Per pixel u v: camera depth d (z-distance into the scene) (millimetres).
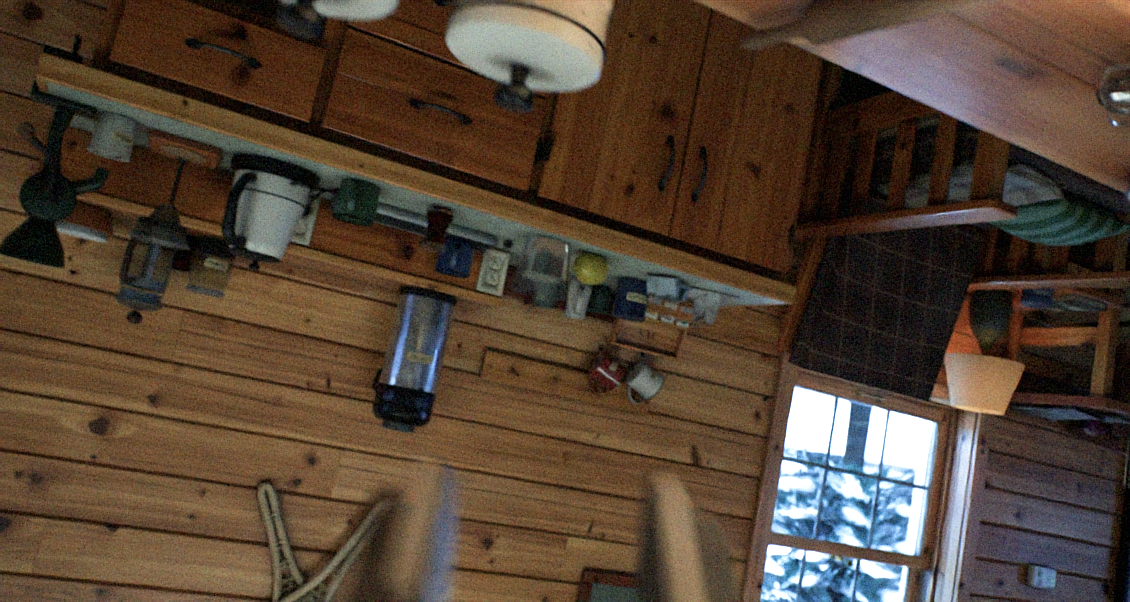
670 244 2221
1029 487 3505
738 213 2288
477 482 2548
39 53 2140
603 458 2722
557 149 2079
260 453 2304
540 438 2638
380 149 1923
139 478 2182
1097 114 945
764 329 3004
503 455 2586
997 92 941
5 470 2065
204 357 2259
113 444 2162
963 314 3403
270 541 2280
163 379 2217
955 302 3003
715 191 2261
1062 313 3443
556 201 2077
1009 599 3428
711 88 2273
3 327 2081
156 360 2214
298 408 2350
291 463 2335
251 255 1896
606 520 2715
